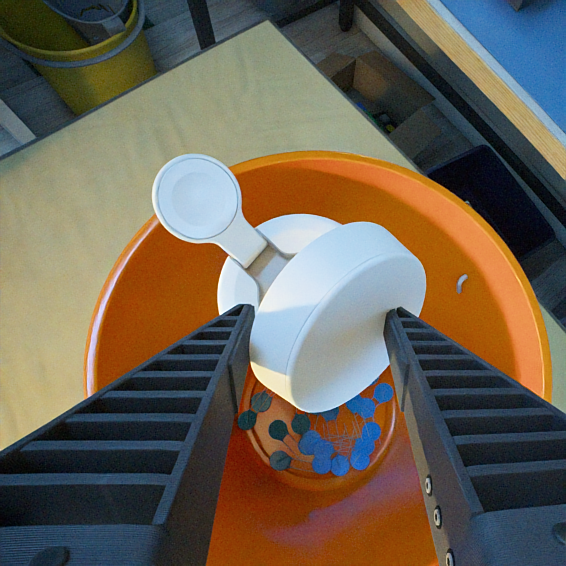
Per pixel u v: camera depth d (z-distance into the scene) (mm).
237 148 530
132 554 53
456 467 74
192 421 81
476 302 305
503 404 101
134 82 1241
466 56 532
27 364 440
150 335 259
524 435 84
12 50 1051
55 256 465
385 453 495
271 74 558
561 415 92
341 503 407
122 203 490
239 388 113
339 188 273
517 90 521
